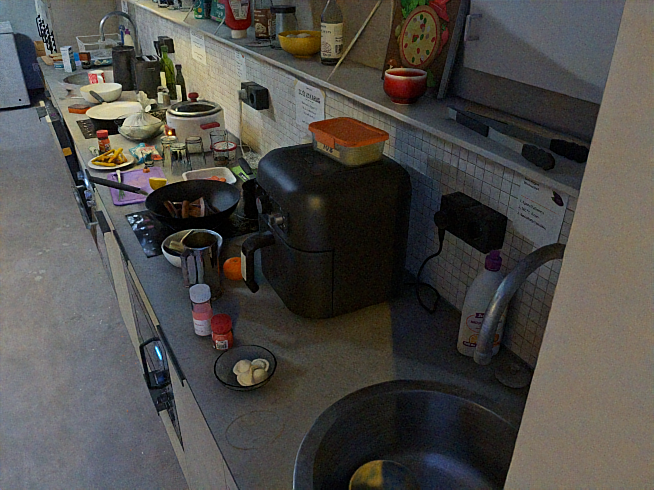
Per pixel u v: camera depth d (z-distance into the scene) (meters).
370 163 1.178
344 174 1.130
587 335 0.221
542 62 0.893
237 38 1.719
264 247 1.306
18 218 3.658
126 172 1.974
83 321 2.688
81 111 2.626
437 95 1.070
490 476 1.026
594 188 0.203
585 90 0.837
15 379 2.330
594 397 0.225
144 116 2.255
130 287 1.841
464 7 1.014
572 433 0.241
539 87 0.934
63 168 4.447
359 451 1.054
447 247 1.252
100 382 2.322
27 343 2.538
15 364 2.412
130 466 1.954
